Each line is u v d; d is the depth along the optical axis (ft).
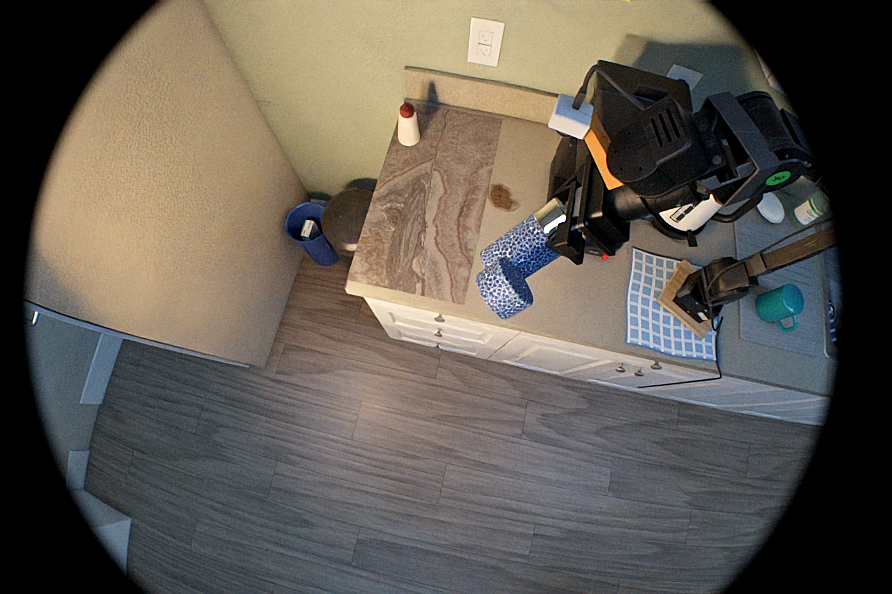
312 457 5.268
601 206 1.188
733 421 5.379
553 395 5.525
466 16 2.521
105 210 2.403
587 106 1.053
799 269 2.895
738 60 2.162
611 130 1.947
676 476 5.166
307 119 4.060
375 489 5.151
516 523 5.020
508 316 1.428
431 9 2.521
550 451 5.298
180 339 3.579
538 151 3.212
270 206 4.790
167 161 2.898
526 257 1.512
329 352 5.701
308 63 3.251
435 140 3.230
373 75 3.265
